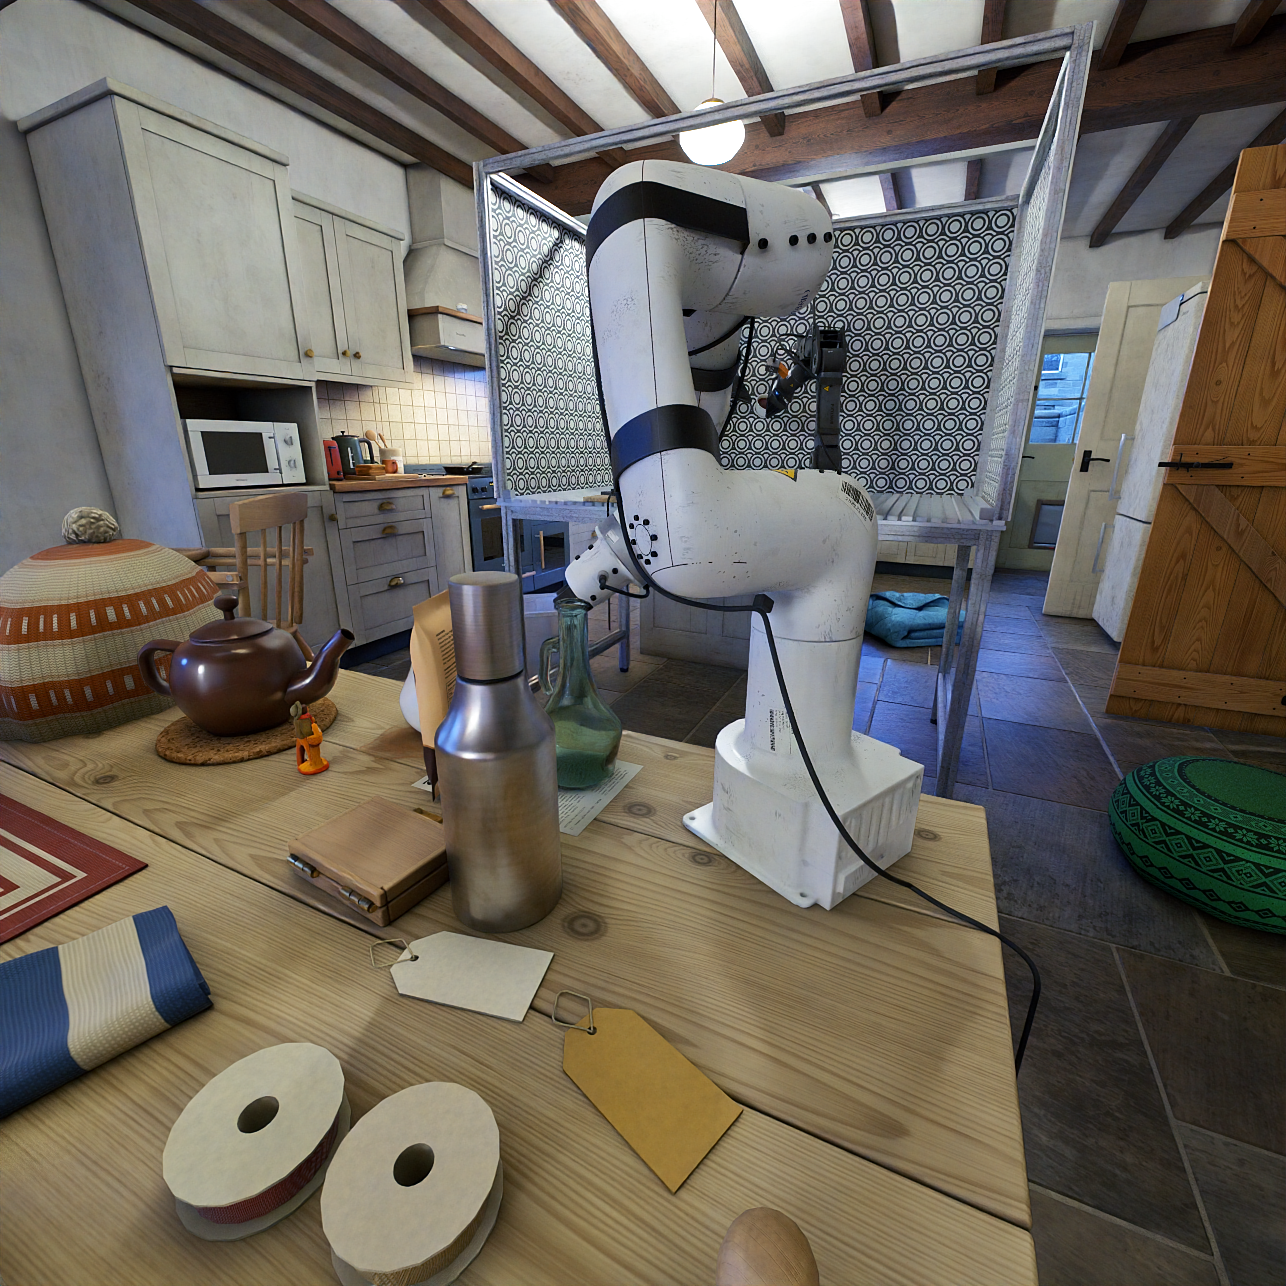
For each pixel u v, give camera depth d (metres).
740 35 2.349
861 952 0.373
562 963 0.364
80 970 0.338
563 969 0.360
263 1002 0.336
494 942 0.377
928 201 4.046
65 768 0.582
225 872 0.440
